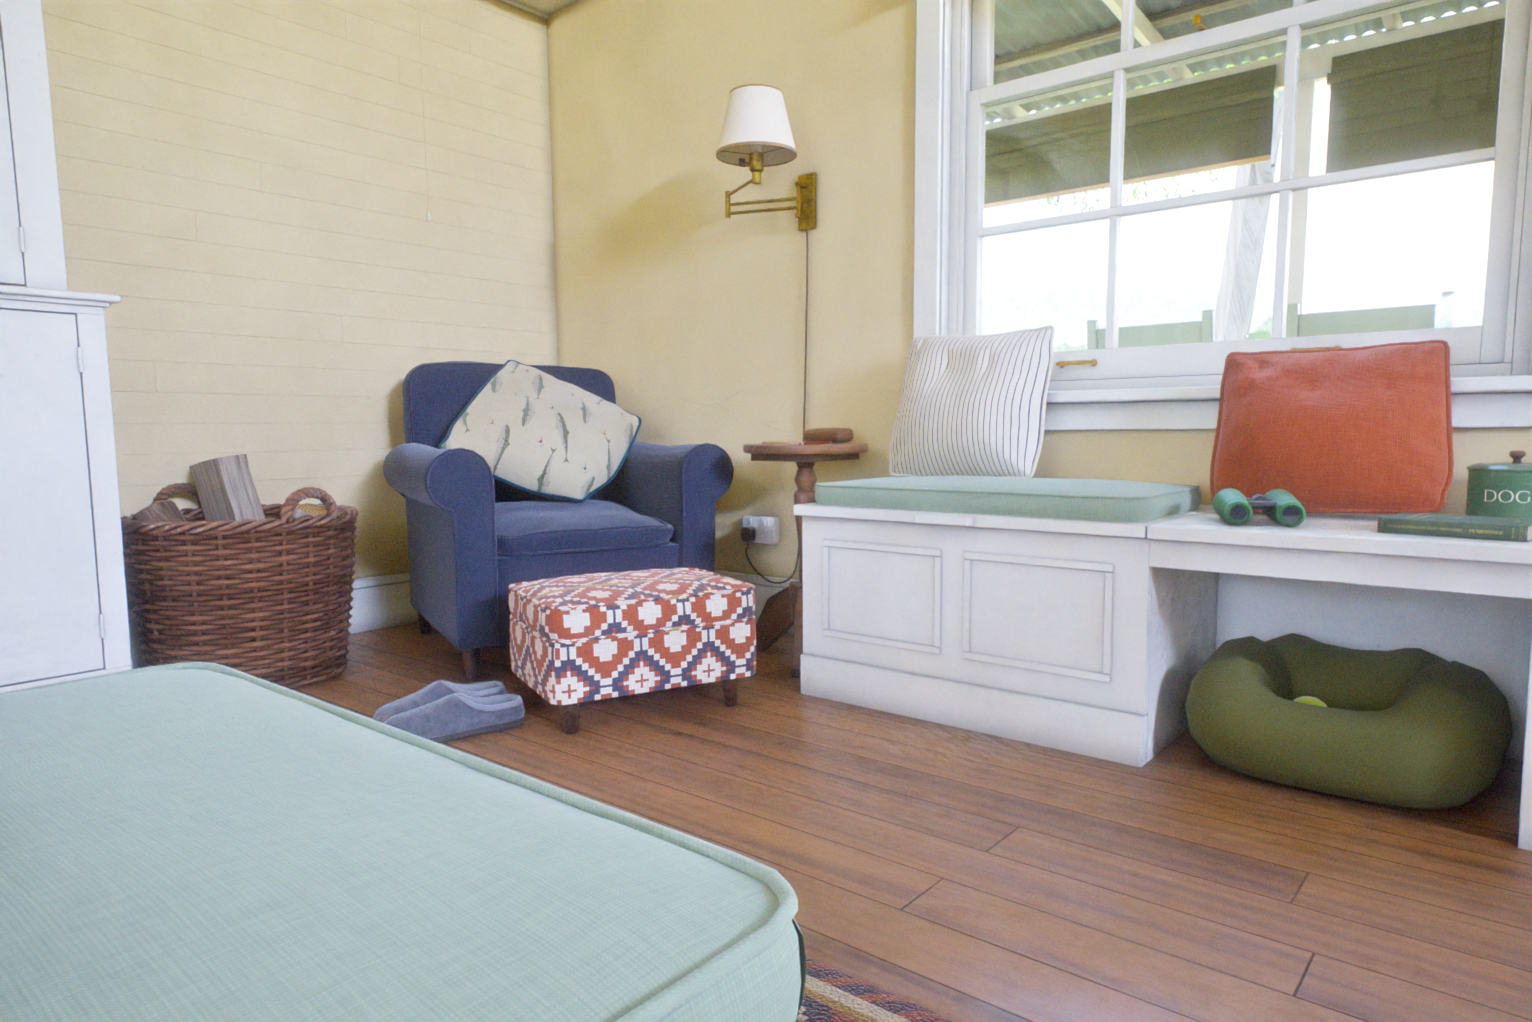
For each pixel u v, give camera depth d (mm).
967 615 1888
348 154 2778
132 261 2381
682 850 462
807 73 2610
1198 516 1788
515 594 2038
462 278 3082
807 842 1394
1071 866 1314
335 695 2190
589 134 3186
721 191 2840
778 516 2803
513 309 3236
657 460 2623
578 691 1858
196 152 2477
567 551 2334
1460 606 1756
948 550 1910
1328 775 1527
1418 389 1698
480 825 476
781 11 2648
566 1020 334
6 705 681
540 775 1673
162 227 2427
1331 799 1543
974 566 1876
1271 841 1390
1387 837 1404
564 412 2672
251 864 420
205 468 2405
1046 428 2244
